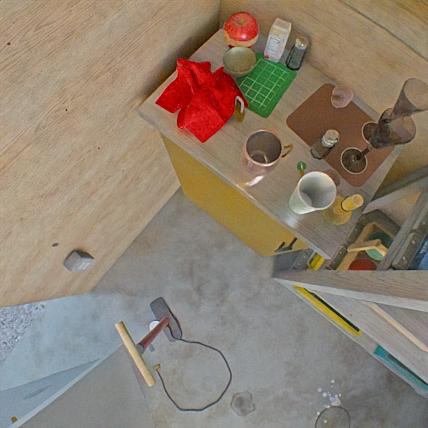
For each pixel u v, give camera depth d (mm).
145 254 1544
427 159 688
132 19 533
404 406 1369
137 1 508
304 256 1425
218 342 1453
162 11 585
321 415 1372
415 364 918
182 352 1443
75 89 541
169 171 1317
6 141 478
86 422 843
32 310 1481
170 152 911
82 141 671
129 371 1363
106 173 866
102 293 1502
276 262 1537
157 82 767
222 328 1468
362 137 657
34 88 457
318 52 663
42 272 914
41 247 814
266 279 1518
